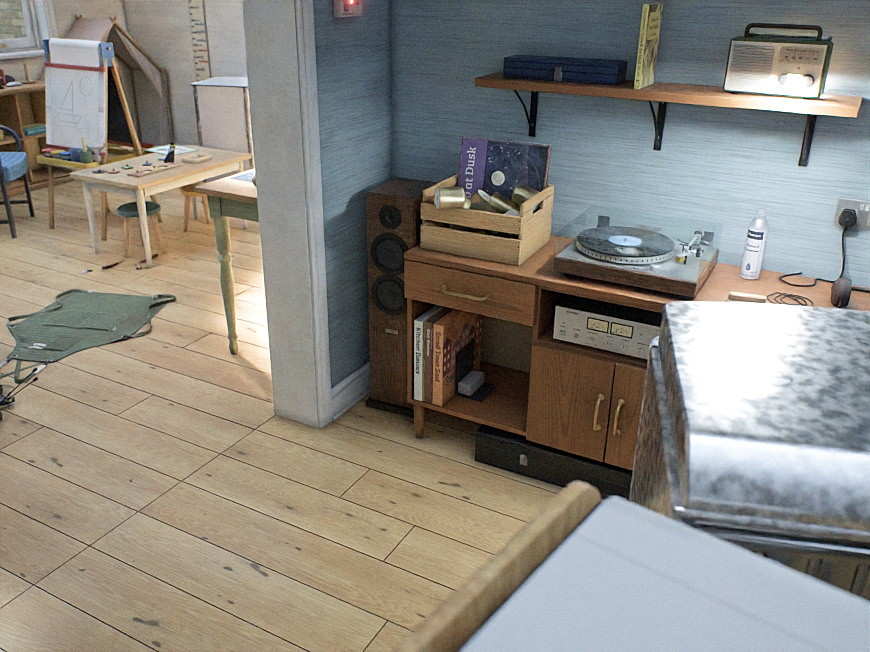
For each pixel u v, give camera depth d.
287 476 2.719
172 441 2.912
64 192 6.099
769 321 1.573
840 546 1.154
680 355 1.429
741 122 2.429
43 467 2.753
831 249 2.432
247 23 2.507
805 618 0.671
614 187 2.695
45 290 4.254
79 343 3.657
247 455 2.834
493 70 2.759
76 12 6.602
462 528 2.475
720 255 2.602
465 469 2.768
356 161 2.872
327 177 2.734
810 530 1.137
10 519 2.492
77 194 6.050
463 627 0.688
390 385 3.084
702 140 2.503
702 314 1.602
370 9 2.756
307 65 2.489
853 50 2.222
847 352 1.448
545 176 2.659
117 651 2.016
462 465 2.790
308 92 2.522
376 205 2.809
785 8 2.267
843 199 2.362
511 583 0.747
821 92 2.166
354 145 2.840
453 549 2.385
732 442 1.177
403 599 2.194
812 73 2.140
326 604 2.173
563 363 2.492
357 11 2.634
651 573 0.719
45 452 2.838
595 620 0.666
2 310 4.001
